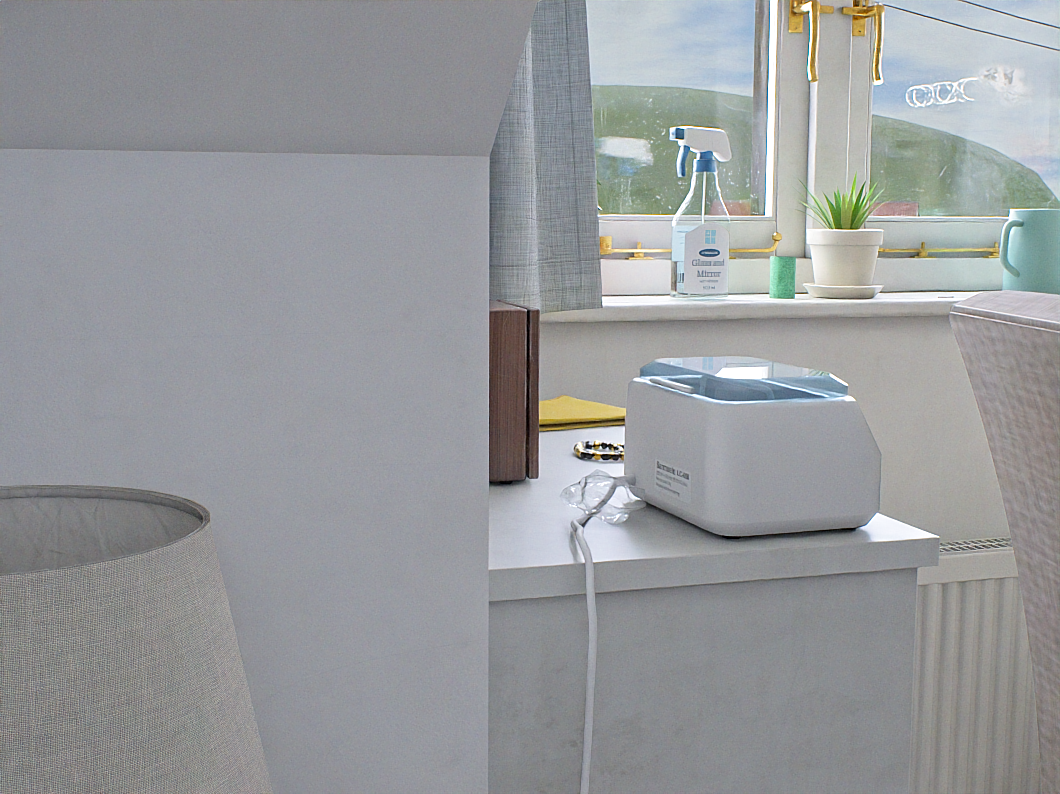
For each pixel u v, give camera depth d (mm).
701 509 1138
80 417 748
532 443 1350
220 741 559
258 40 693
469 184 796
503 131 1762
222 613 582
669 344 2091
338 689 808
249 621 788
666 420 1197
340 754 813
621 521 1199
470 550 822
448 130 773
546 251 1899
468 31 715
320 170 770
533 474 1354
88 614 514
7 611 500
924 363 2224
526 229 1784
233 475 776
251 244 764
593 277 1921
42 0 648
